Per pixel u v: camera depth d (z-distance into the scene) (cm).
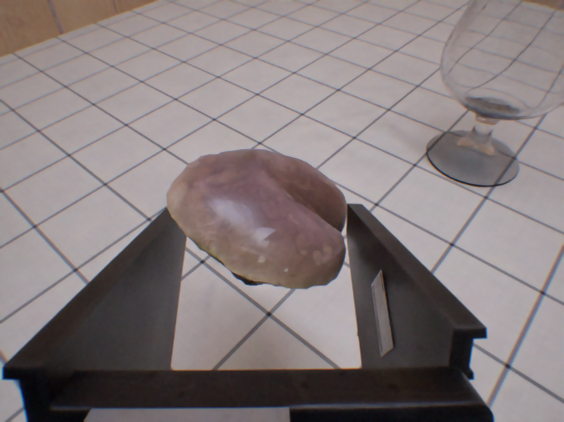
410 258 7.7
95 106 37.0
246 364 19.8
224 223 9.7
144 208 27.5
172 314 10.3
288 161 12.5
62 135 33.9
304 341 20.5
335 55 43.1
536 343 20.1
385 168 29.9
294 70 40.9
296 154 31.3
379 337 8.5
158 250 9.0
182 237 11.6
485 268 23.4
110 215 27.1
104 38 48.0
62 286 23.2
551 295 22.0
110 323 6.2
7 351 20.4
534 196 27.5
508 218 26.1
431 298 6.0
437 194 27.8
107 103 37.3
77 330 5.1
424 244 24.8
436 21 49.2
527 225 25.6
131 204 27.8
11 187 29.4
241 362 19.8
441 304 5.8
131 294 7.2
